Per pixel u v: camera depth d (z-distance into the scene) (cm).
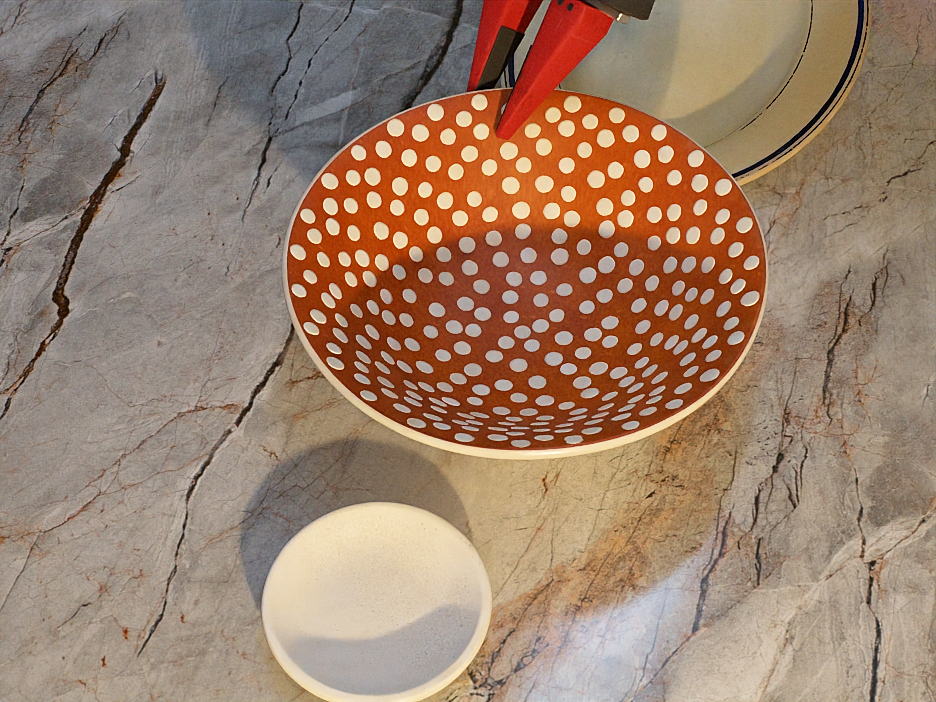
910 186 107.2
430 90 113.4
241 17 118.4
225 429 95.7
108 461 94.3
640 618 87.6
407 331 95.6
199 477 93.6
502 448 83.2
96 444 95.1
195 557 90.3
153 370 98.4
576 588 88.8
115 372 98.4
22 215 106.5
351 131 111.0
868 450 94.3
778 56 113.7
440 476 93.5
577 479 93.2
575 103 99.3
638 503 92.2
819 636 86.9
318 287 91.5
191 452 94.7
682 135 97.1
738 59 113.8
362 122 111.5
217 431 95.6
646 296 96.6
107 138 110.8
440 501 92.4
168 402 96.9
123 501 92.6
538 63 96.3
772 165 104.6
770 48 114.5
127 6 119.3
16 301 101.9
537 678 85.5
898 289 101.8
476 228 100.2
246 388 97.5
